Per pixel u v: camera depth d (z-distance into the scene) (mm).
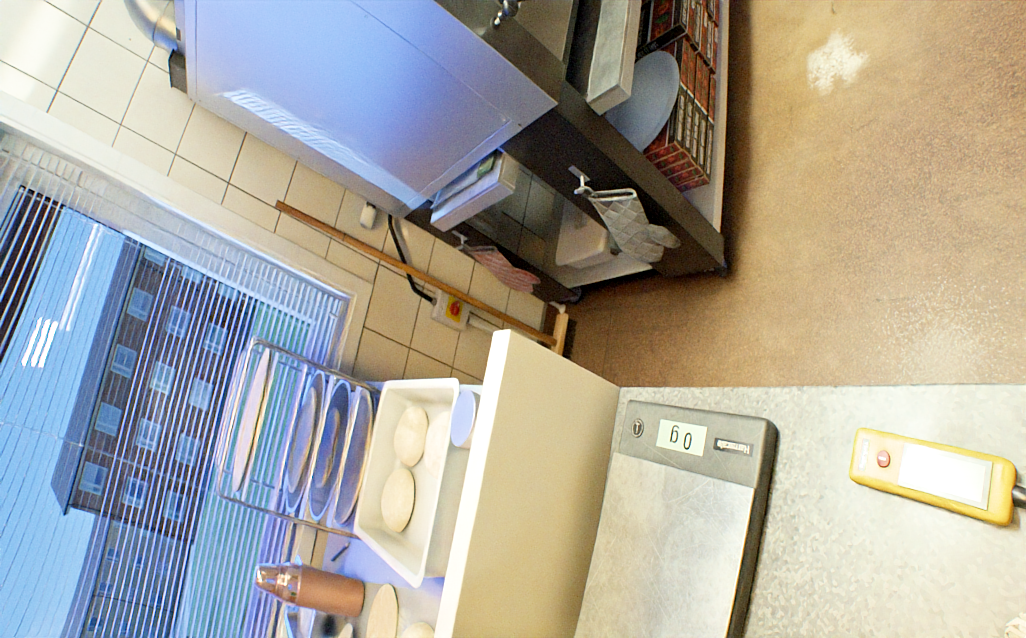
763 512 415
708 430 471
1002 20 989
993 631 264
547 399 557
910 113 1114
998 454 282
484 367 2032
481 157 1274
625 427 566
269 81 1198
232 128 1503
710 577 416
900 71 1159
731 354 1448
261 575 992
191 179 1419
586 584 537
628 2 1069
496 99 1054
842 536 355
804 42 1469
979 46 1010
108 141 1267
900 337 1025
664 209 1250
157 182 1341
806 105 1415
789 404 431
